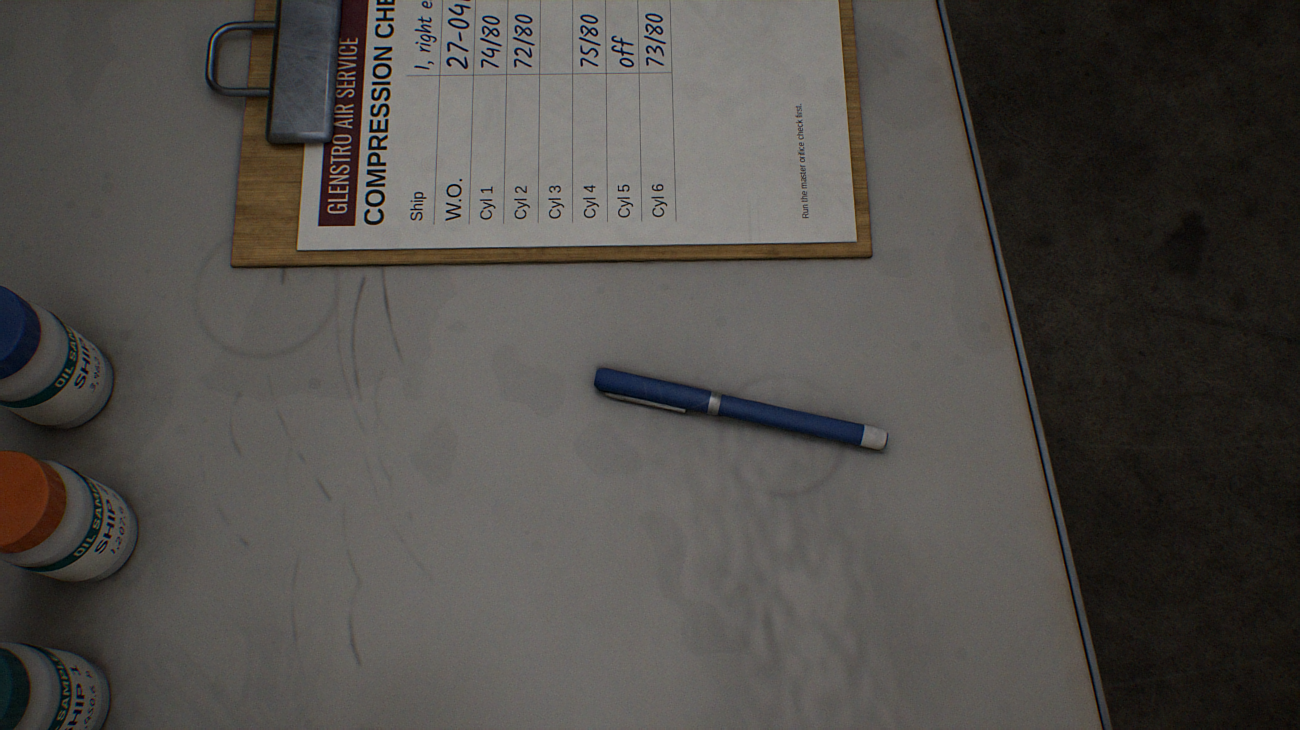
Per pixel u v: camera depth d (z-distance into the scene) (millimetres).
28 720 501
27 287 629
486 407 614
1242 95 1725
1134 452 1561
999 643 582
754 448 610
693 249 638
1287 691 1473
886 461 609
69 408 585
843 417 615
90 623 578
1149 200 1672
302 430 608
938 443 612
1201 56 1743
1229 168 1689
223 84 668
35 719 503
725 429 612
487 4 680
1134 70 1734
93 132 657
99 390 598
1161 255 1647
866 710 571
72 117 660
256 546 590
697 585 588
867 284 638
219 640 576
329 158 649
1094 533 1528
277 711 567
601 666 576
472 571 588
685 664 577
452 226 638
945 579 591
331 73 657
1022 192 1672
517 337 625
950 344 628
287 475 601
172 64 671
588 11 680
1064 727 571
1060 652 581
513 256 635
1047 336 1608
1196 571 1515
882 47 682
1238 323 1618
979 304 635
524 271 637
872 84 675
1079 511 1536
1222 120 1712
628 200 645
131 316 625
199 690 569
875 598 588
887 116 669
